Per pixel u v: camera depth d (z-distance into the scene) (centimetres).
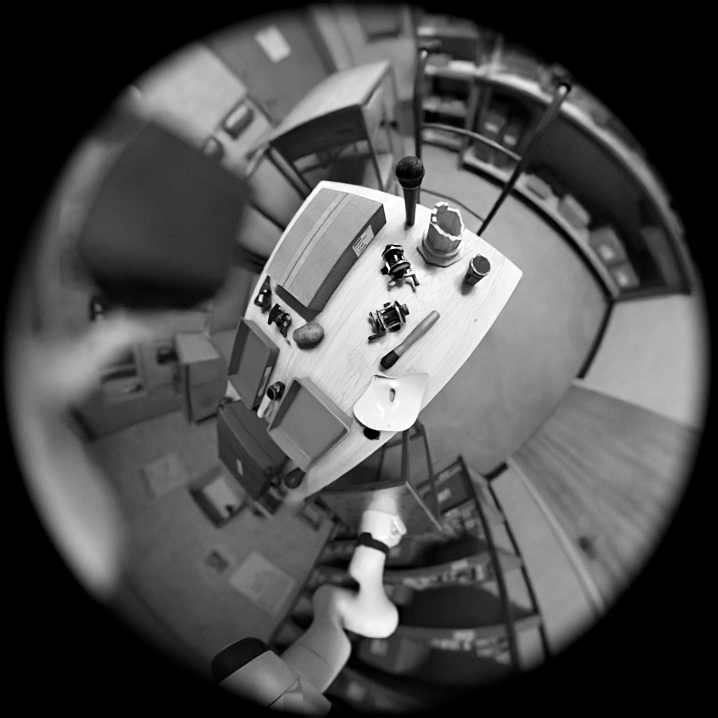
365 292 33.7
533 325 74.0
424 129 52.7
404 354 32.7
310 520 155.1
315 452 45.9
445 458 111.6
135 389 75.7
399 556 65.1
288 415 47.5
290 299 41.2
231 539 76.6
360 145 88.2
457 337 28.4
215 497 103.1
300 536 126.6
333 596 12.8
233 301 91.5
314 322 39.3
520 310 77.1
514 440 86.9
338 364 38.5
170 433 114.7
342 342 37.3
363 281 33.5
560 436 52.3
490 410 94.6
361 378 36.9
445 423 109.0
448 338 29.1
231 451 44.3
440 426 110.7
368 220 24.7
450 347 29.1
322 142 30.0
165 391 114.9
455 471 98.2
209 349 130.0
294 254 31.4
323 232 28.1
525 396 81.9
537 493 43.6
